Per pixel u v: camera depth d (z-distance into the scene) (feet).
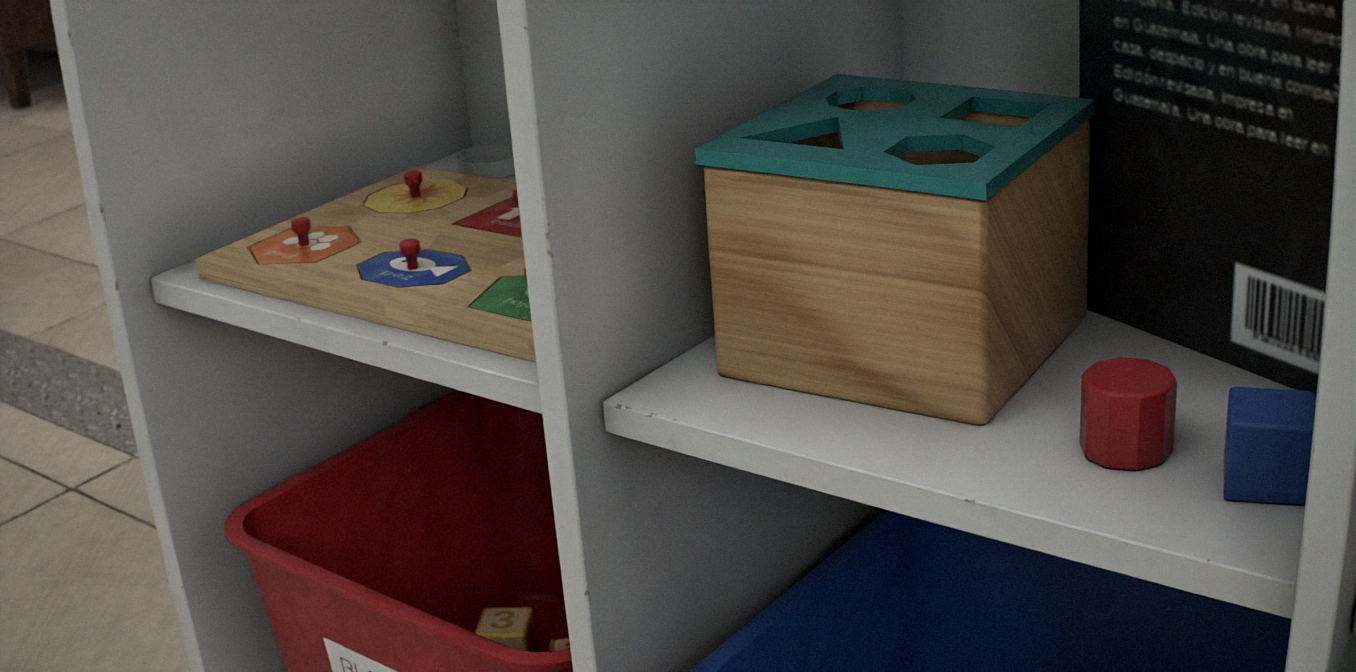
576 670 2.574
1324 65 2.086
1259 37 2.163
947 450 2.202
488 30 3.536
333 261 2.936
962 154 2.565
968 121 2.369
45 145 9.039
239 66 3.130
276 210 3.278
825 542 3.044
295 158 3.291
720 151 2.310
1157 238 2.431
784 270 2.331
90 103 2.874
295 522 3.354
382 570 3.560
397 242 3.004
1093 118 2.471
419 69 3.517
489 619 3.630
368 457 3.490
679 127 2.453
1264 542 1.920
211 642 3.343
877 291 2.262
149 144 2.998
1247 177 2.253
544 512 3.823
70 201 7.977
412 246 2.844
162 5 2.956
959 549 3.135
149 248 3.044
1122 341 2.482
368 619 2.992
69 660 4.177
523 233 2.291
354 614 3.016
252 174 3.210
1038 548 2.040
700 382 2.455
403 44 3.465
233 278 2.955
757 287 2.367
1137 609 2.934
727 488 2.743
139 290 3.044
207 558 3.297
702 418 2.344
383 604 2.903
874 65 2.865
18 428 5.539
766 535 2.872
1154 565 1.943
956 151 2.569
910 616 3.150
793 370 2.388
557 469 2.426
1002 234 2.195
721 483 2.726
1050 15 2.737
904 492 2.138
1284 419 1.967
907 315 2.251
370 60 3.400
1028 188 2.256
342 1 3.306
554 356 2.342
